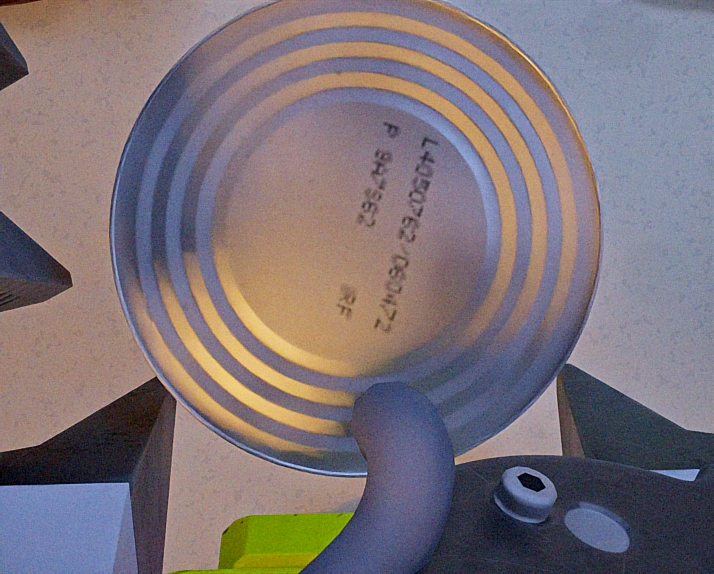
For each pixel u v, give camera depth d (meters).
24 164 0.484
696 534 0.181
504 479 0.174
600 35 0.486
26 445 0.467
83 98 0.487
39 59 0.490
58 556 0.284
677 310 0.469
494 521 0.172
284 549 0.264
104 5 0.493
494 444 0.463
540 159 0.315
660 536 0.179
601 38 0.486
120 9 0.493
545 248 0.316
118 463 0.310
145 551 0.315
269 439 0.317
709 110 0.481
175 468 0.464
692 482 0.189
